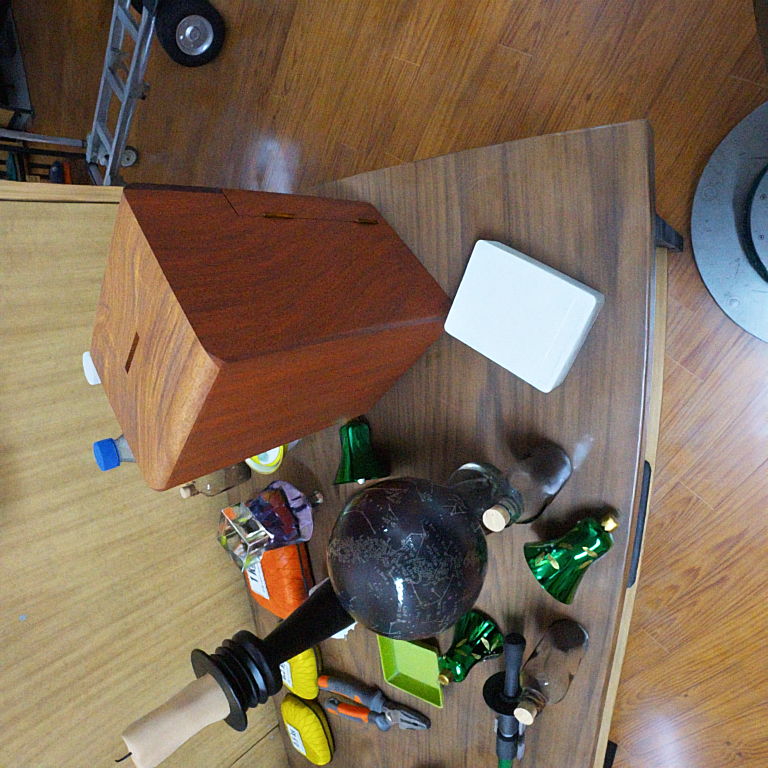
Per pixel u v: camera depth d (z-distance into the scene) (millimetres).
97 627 550
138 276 240
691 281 852
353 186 420
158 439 266
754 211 653
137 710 598
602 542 312
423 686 501
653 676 1060
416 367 421
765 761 926
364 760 651
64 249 487
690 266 846
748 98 717
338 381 334
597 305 293
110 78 1689
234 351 217
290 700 692
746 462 848
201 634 684
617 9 807
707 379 870
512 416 370
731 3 701
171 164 1980
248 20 1472
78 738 533
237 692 301
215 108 1690
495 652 416
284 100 1444
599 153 283
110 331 285
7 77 3556
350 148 1318
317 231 327
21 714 481
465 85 1052
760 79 701
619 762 1171
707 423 886
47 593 499
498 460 387
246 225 283
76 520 525
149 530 608
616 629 353
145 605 606
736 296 769
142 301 242
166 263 224
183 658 658
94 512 544
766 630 874
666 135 814
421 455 439
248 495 661
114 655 569
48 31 2730
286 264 282
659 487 977
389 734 587
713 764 1001
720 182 742
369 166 1290
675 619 1000
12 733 475
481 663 448
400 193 390
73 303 503
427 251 387
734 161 720
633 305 293
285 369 261
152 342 243
